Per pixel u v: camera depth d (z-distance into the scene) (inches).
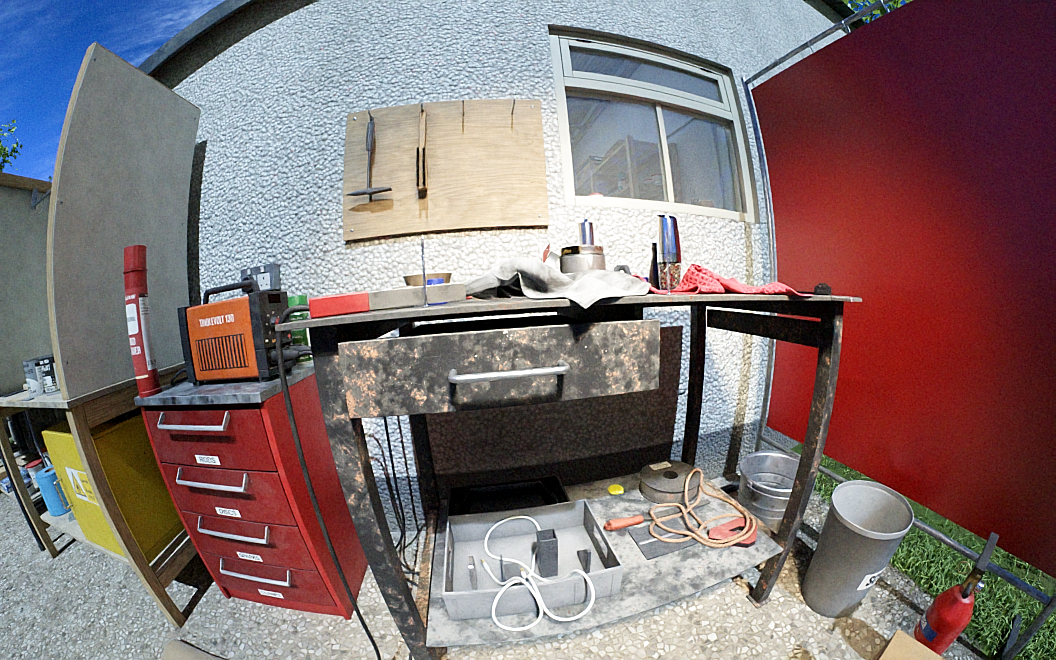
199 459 21.60
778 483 37.78
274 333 26.01
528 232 40.45
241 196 32.96
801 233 35.03
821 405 20.74
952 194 12.22
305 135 33.28
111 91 9.98
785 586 25.64
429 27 32.78
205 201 31.72
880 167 20.08
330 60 31.38
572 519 32.15
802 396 37.80
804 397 37.41
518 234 40.31
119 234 17.58
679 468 38.80
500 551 29.19
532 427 44.76
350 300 15.32
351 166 34.72
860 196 24.12
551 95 37.52
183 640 15.26
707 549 26.19
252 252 34.80
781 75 28.87
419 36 32.91
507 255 40.55
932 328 17.52
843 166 25.22
